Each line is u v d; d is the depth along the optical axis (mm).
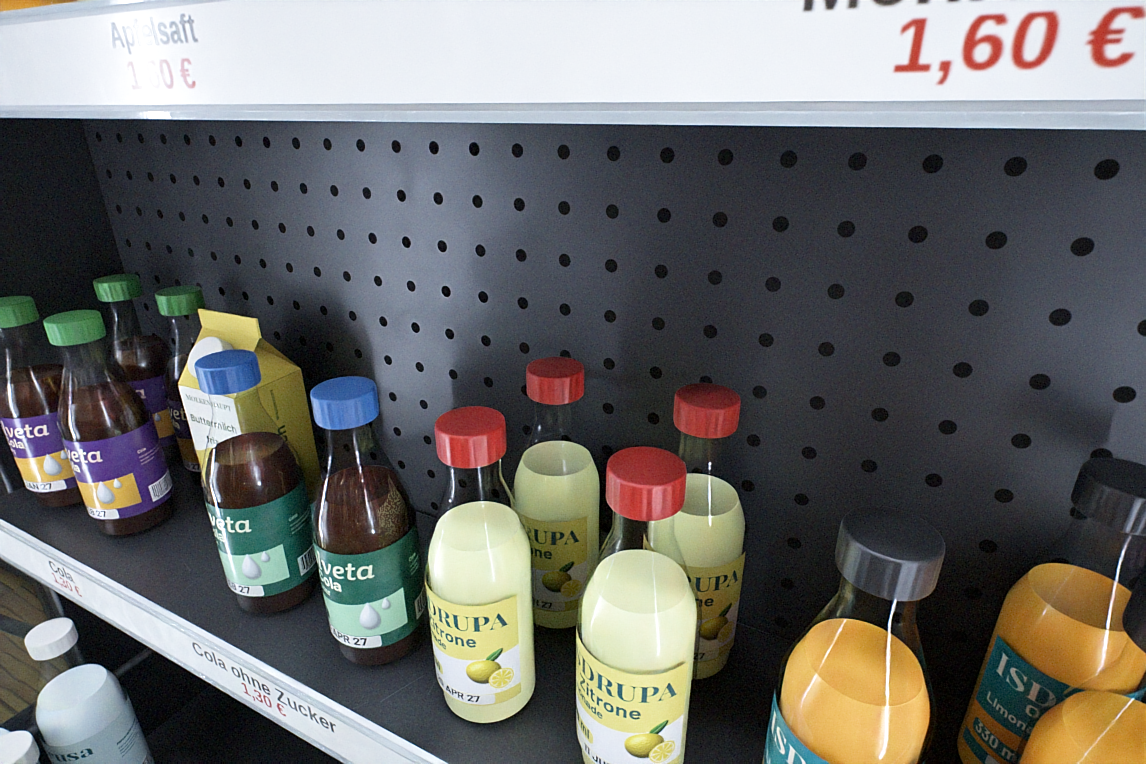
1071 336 271
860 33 127
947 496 319
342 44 186
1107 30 111
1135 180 244
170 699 719
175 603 422
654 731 278
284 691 361
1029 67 117
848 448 333
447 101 177
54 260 545
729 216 320
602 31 151
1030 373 283
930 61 124
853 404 324
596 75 155
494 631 308
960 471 311
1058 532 301
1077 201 254
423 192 402
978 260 277
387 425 499
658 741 281
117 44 232
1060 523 299
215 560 462
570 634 396
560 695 355
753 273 324
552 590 380
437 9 168
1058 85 116
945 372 299
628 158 333
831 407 330
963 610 336
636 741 279
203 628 402
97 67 242
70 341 433
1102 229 254
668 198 331
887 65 127
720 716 343
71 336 432
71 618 610
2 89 277
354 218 437
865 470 333
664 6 142
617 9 147
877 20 125
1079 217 256
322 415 317
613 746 284
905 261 290
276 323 518
